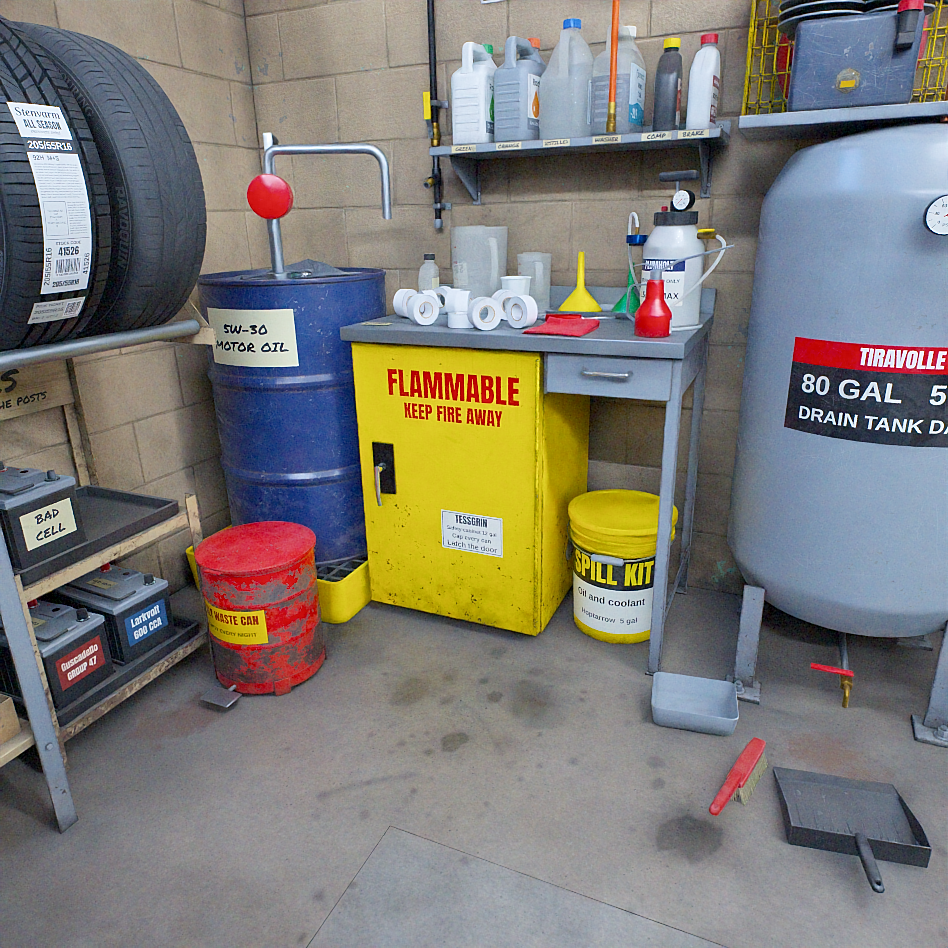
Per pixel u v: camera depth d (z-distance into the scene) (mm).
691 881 1316
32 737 1374
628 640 2046
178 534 2376
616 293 2143
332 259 2528
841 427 1478
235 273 2364
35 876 1354
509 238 2243
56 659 1628
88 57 1311
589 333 1743
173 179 1389
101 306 1458
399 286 2456
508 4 2034
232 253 2451
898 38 1355
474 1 2066
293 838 1426
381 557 2176
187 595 2378
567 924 1240
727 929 1226
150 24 2051
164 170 1369
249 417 2092
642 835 1416
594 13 1950
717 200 1971
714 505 2243
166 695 1871
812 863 1347
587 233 2141
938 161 1288
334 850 1397
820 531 1564
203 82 2251
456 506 2005
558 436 1992
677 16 1873
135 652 1839
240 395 2079
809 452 1539
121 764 1633
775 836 1407
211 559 1769
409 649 2050
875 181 1335
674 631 2111
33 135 1135
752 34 1711
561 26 1993
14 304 1211
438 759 1628
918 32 1373
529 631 2037
